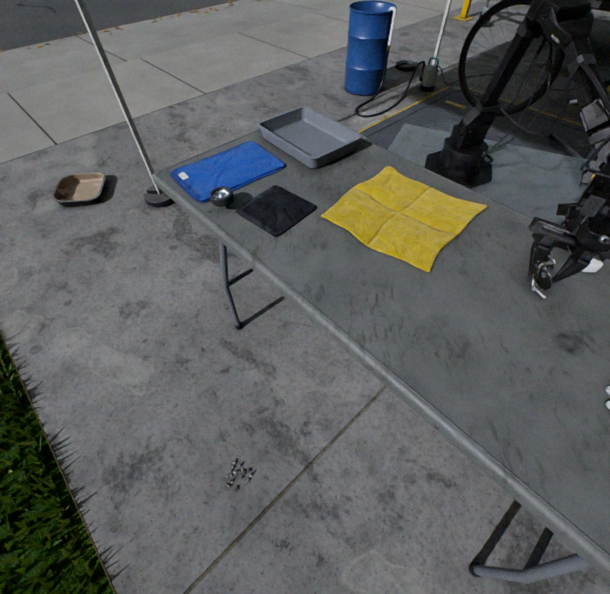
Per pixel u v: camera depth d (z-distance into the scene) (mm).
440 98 2995
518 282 713
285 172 972
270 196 895
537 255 668
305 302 684
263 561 1016
